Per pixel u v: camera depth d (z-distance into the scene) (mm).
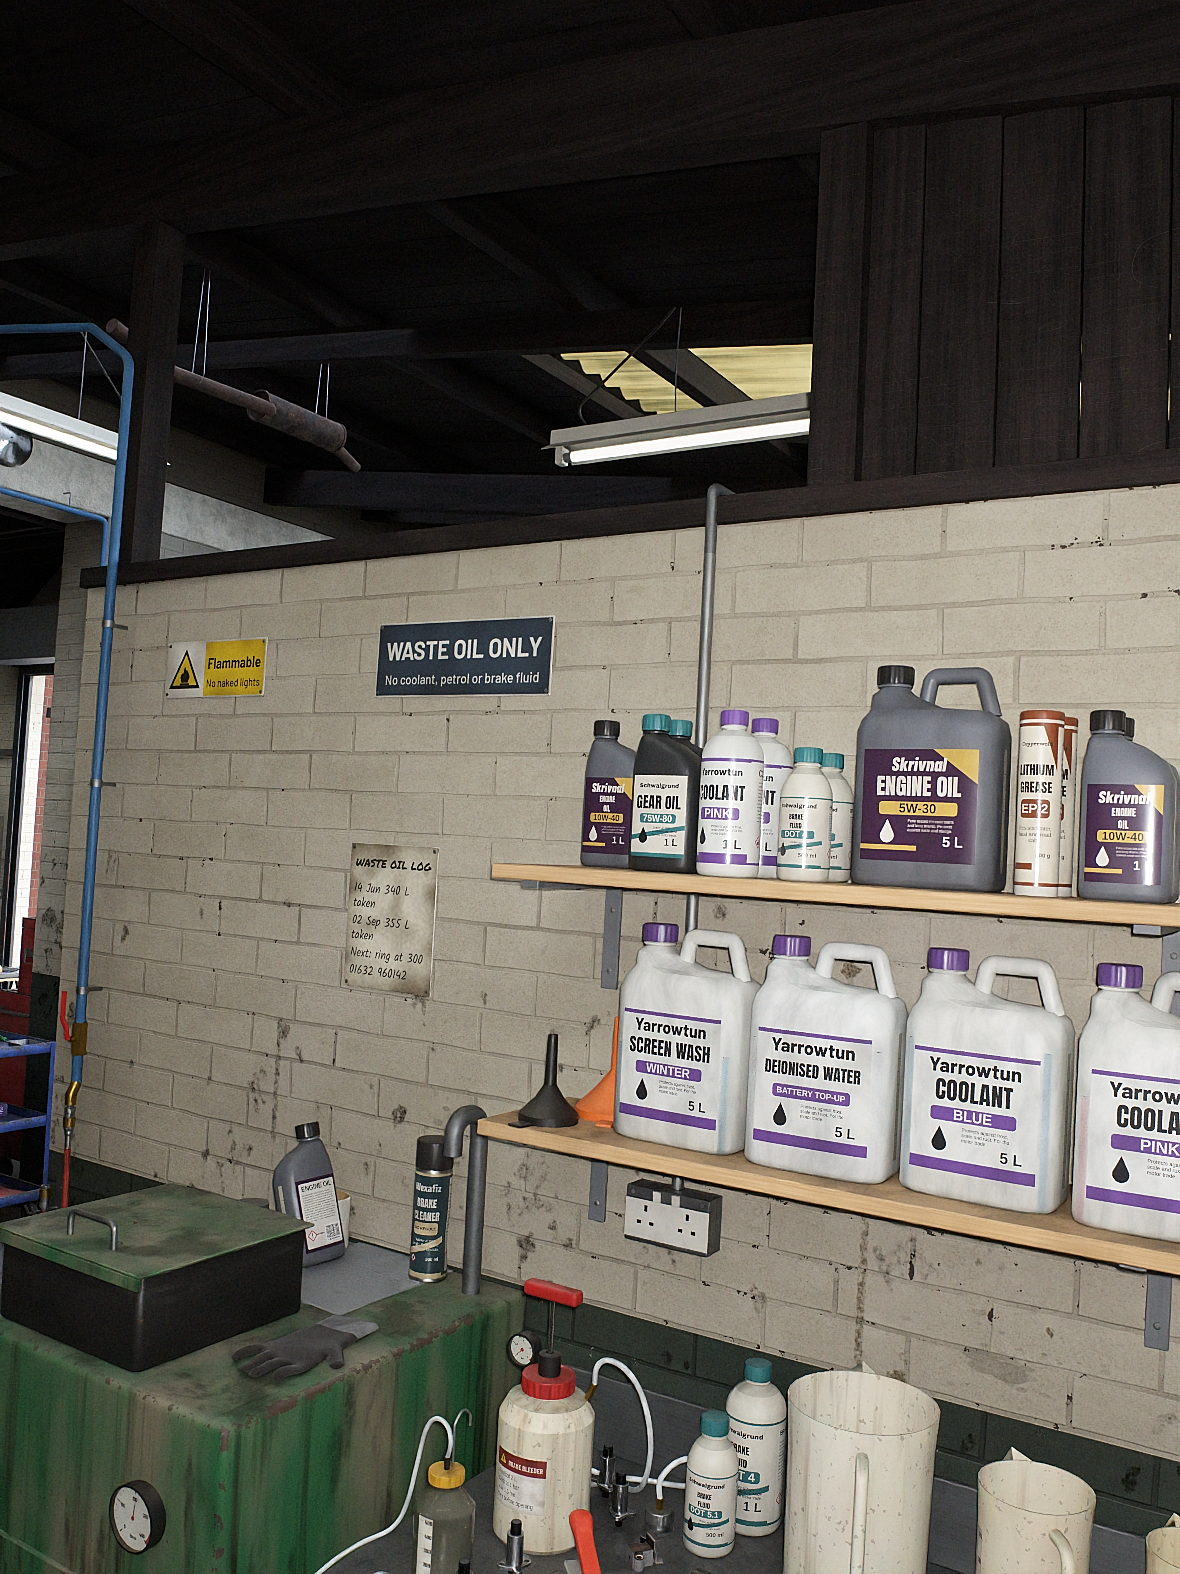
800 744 1944
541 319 3729
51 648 9426
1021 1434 1702
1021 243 1881
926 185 1967
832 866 1795
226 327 4761
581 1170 2098
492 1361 2037
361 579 2448
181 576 2707
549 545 2219
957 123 1946
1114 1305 1652
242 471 6668
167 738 2715
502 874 1878
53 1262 1800
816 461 2000
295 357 4267
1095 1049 1464
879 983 1660
